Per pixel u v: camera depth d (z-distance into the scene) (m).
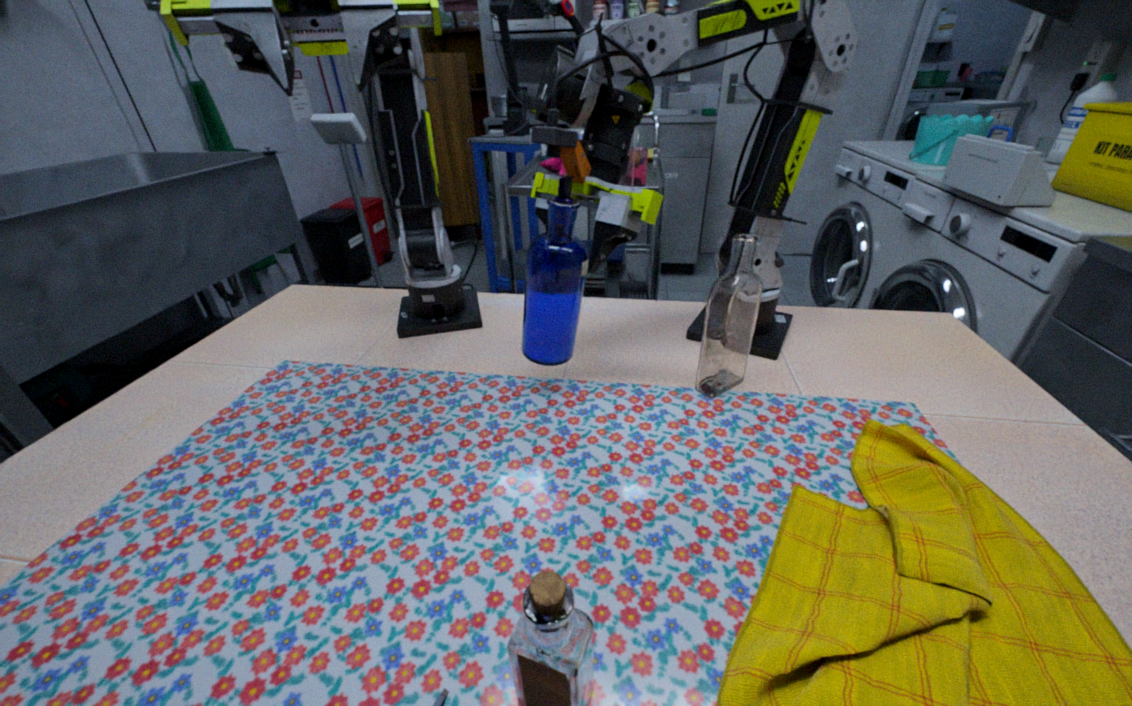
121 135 1.761
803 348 0.716
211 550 0.431
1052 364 0.901
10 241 0.991
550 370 0.678
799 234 3.062
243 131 2.308
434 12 0.358
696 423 0.570
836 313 0.813
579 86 0.484
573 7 2.353
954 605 0.345
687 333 0.742
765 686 0.313
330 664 0.346
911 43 2.498
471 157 3.046
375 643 0.358
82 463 0.534
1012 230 0.992
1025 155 0.940
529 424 0.575
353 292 0.934
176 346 1.802
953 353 0.695
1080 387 0.843
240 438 0.564
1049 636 0.347
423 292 0.764
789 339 0.740
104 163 1.676
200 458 0.536
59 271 1.079
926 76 5.041
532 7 2.227
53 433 0.580
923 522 0.401
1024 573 0.389
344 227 2.688
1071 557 0.408
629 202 0.500
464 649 0.353
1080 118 1.308
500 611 0.377
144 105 1.838
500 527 0.446
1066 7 1.513
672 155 2.478
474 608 0.380
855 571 0.382
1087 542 0.421
